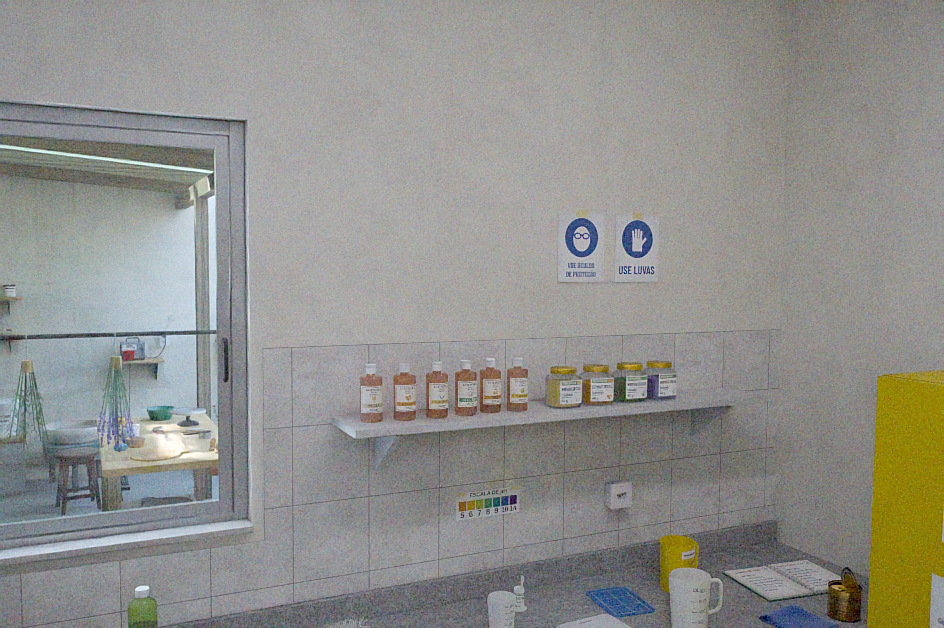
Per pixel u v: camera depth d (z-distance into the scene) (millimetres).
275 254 2002
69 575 1840
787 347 2729
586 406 2259
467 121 2205
